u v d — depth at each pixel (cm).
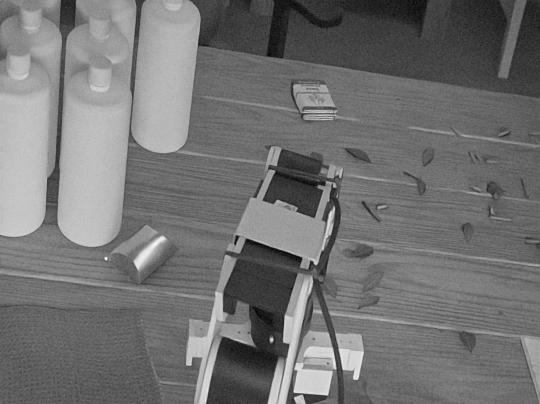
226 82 194.2
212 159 177.5
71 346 143.1
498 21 450.6
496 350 157.4
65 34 195.9
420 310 160.5
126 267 154.1
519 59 431.1
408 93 202.5
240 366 87.7
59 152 171.7
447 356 154.7
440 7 422.5
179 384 142.1
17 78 148.3
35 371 139.0
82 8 166.1
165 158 175.4
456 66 418.4
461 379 151.9
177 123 174.2
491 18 451.3
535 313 164.7
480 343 157.8
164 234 162.3
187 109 175.0
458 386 150.8
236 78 195.7
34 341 142.6
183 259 159.2
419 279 165.5
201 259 159.9
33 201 154.5
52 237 157.5
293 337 88.2
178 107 172.9
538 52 437.9
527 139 198.6
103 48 157.9
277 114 190.0
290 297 87.0
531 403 151.0
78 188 152.9
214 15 302.0
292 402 122.6
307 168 108.4
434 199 180.6
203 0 297.2
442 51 424.7
